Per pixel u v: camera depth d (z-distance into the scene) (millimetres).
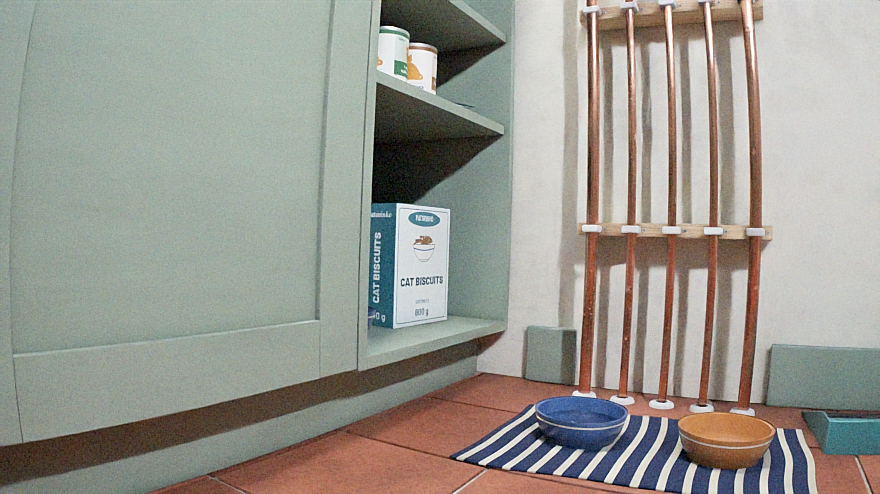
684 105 977
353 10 682
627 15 947
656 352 995
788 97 882
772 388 871
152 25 449
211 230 523
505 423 818
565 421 702
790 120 881
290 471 610
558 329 1072
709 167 954
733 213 932
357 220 706
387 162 1248
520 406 919
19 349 353
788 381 858
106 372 415
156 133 464
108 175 424
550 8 1108
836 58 835
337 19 657
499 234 1111
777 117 892
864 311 810
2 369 332
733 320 927
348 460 658
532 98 1126
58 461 420
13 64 333
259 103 569
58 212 385
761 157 838
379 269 983
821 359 831
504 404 930
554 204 1100
